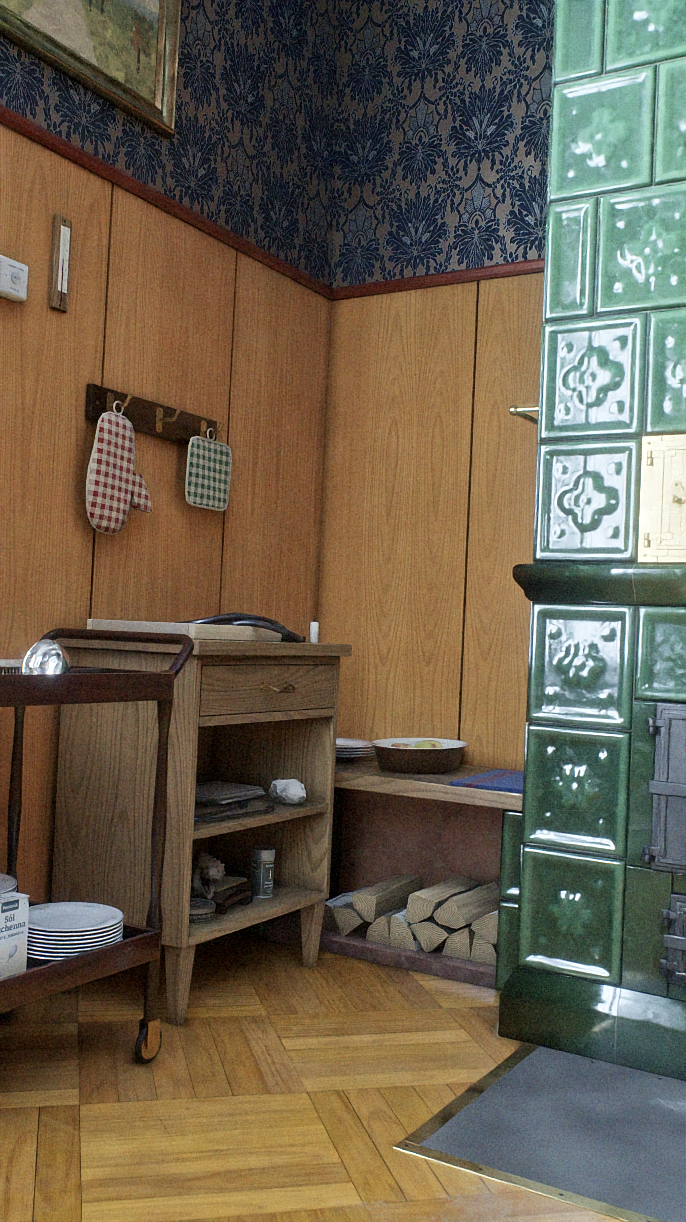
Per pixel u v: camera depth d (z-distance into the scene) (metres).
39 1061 2.013
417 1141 1.757
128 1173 1.617
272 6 3.083
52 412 2.395
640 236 2.195
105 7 2.518
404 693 3.171
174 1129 1.766
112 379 2.552
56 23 2.392
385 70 3.317
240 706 2.354
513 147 3.090
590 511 2.221
